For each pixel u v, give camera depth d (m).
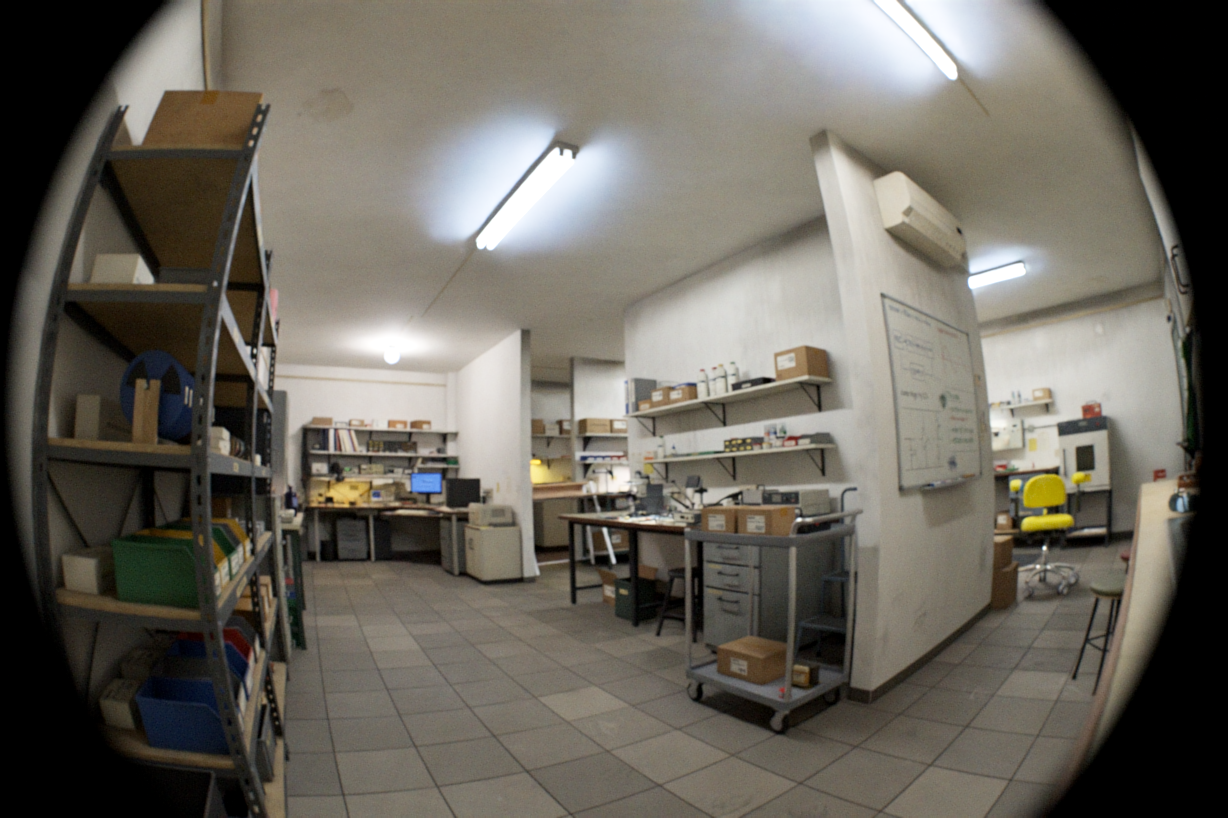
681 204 3.151
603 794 1.452
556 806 1.372
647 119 2.283
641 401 4.526
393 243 3.474
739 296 3.888
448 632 3.482
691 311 4.366
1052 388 4.542
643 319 4.954
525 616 4.036
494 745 1.812
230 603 0.946
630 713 2.155
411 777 1.477
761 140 2.416
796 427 3.392
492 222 3.218
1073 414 4.282
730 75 1.928
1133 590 0.324
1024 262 3.507
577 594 4.894
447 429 7.820
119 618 0.646
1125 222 2.363
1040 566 2.919
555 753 1.764
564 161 2.571
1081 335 4.172
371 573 5.668
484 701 2.277
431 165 2.566
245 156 0.881
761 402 3.674
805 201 3.031
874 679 1.930
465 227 3.350
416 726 1.919
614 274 4.331
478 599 4.625
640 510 4.372
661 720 2.060
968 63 1.525
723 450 3.823
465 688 2.434
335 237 3.254
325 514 6.840
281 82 1.659
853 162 2.332
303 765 1.395
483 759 1.683
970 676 1.888
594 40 1.732
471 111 2.145
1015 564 2.840
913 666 2.119
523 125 2.297
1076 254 3.123
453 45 1.686
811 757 1.551
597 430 6.933
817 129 2.266
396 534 7.347
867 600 2.018
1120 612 0.289
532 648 3.188
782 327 3.521
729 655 2.198
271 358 2.412
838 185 2.214
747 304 3.815
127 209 0.930
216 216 1.121
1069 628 1.990
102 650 0.794
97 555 0.722
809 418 3.301
